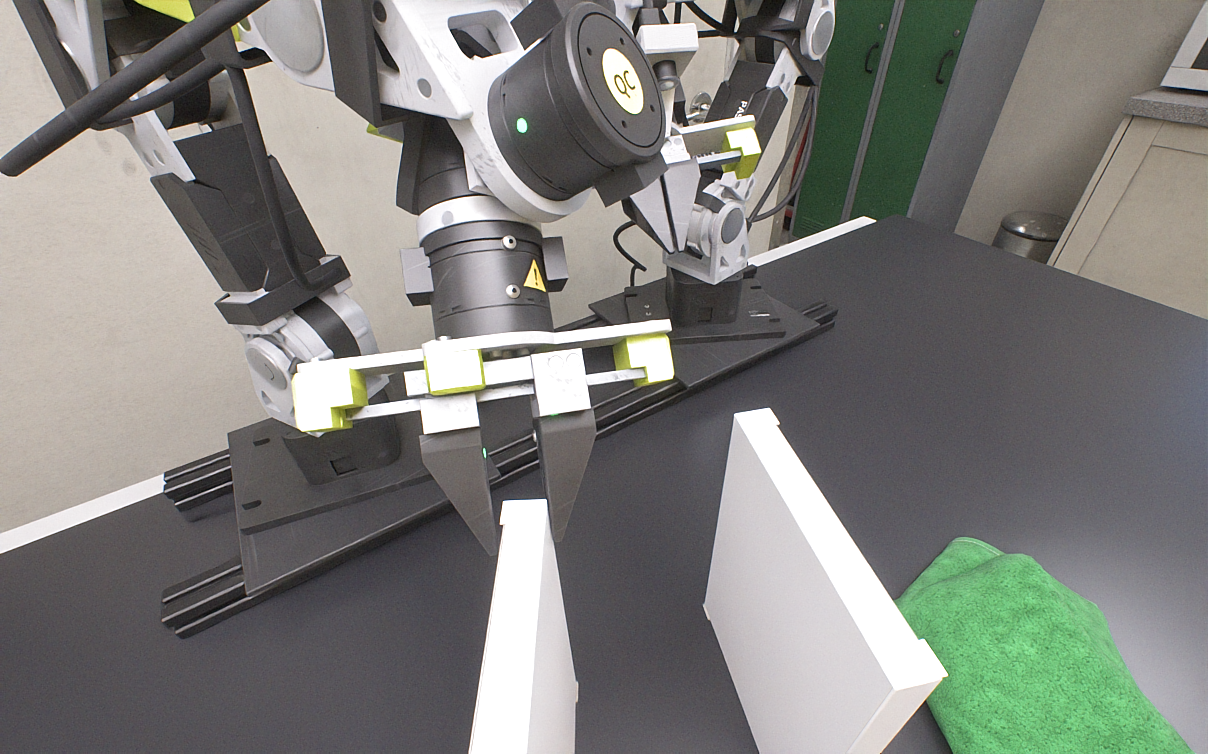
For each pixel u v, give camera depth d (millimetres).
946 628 348
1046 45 2057
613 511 487
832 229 950
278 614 421
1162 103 1450
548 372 235
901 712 200
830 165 2488
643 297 693
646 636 398
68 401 829
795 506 242
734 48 1159
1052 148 2156
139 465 933
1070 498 481
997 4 1851
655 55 326
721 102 556
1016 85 2179
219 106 337
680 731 349
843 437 549
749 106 536
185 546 473
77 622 421
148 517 500
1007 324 697
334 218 904
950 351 656
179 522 494
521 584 217
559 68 178
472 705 365
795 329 640
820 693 239
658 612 412
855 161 2379
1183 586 413
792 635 259
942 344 668
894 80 2120
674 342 622
